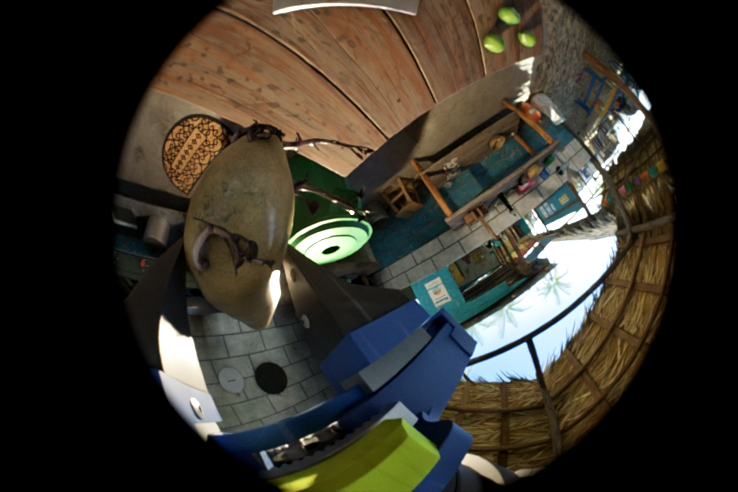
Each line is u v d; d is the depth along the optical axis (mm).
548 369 1223
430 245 2044
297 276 61
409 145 1507
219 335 698
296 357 1199
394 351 51
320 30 101
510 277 4139
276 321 1289
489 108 1355
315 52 130
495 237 1110
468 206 1328
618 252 920
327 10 74
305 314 57
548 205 4815
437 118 1312
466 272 7434
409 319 57
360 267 1877
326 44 126
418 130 1373
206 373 355
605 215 1522
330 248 1276
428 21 124
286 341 1238
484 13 95
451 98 1139
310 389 1041
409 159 1692
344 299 54
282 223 53
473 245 1796
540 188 1465
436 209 2076
